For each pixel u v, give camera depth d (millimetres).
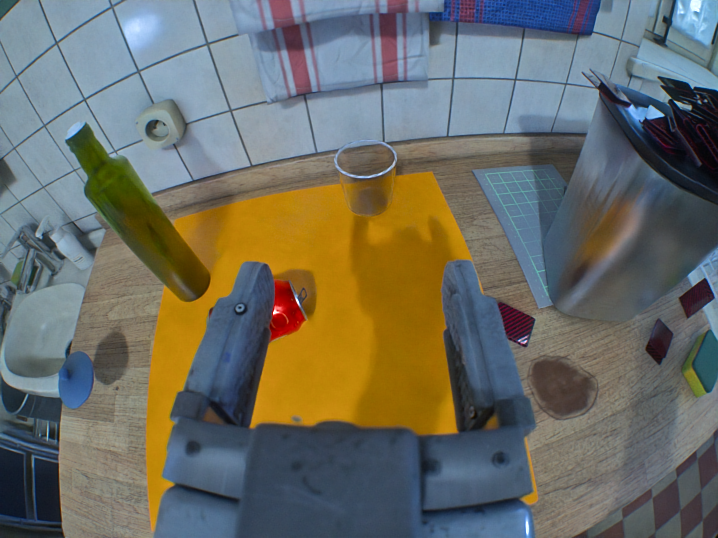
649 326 329
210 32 309
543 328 357
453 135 506
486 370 94
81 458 288
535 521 230
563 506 232
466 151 527
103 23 242
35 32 194
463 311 114
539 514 233
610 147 216
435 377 341
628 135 182
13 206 415
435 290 402
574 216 306
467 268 130
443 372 343
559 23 298
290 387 349
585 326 349
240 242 477
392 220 473
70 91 299
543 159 534
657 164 159
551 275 370
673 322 322
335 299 408
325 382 350
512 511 53
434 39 361
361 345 371
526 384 322
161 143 398
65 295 558
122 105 354
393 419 320
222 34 316
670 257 210
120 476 281
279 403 339
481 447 67
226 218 510
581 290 308
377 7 253
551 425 289
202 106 398
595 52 355
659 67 343
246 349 117
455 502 57
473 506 57
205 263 460
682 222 173
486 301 116
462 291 121
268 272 149
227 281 438
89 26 236
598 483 235
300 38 318
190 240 491
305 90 381
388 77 380
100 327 411
